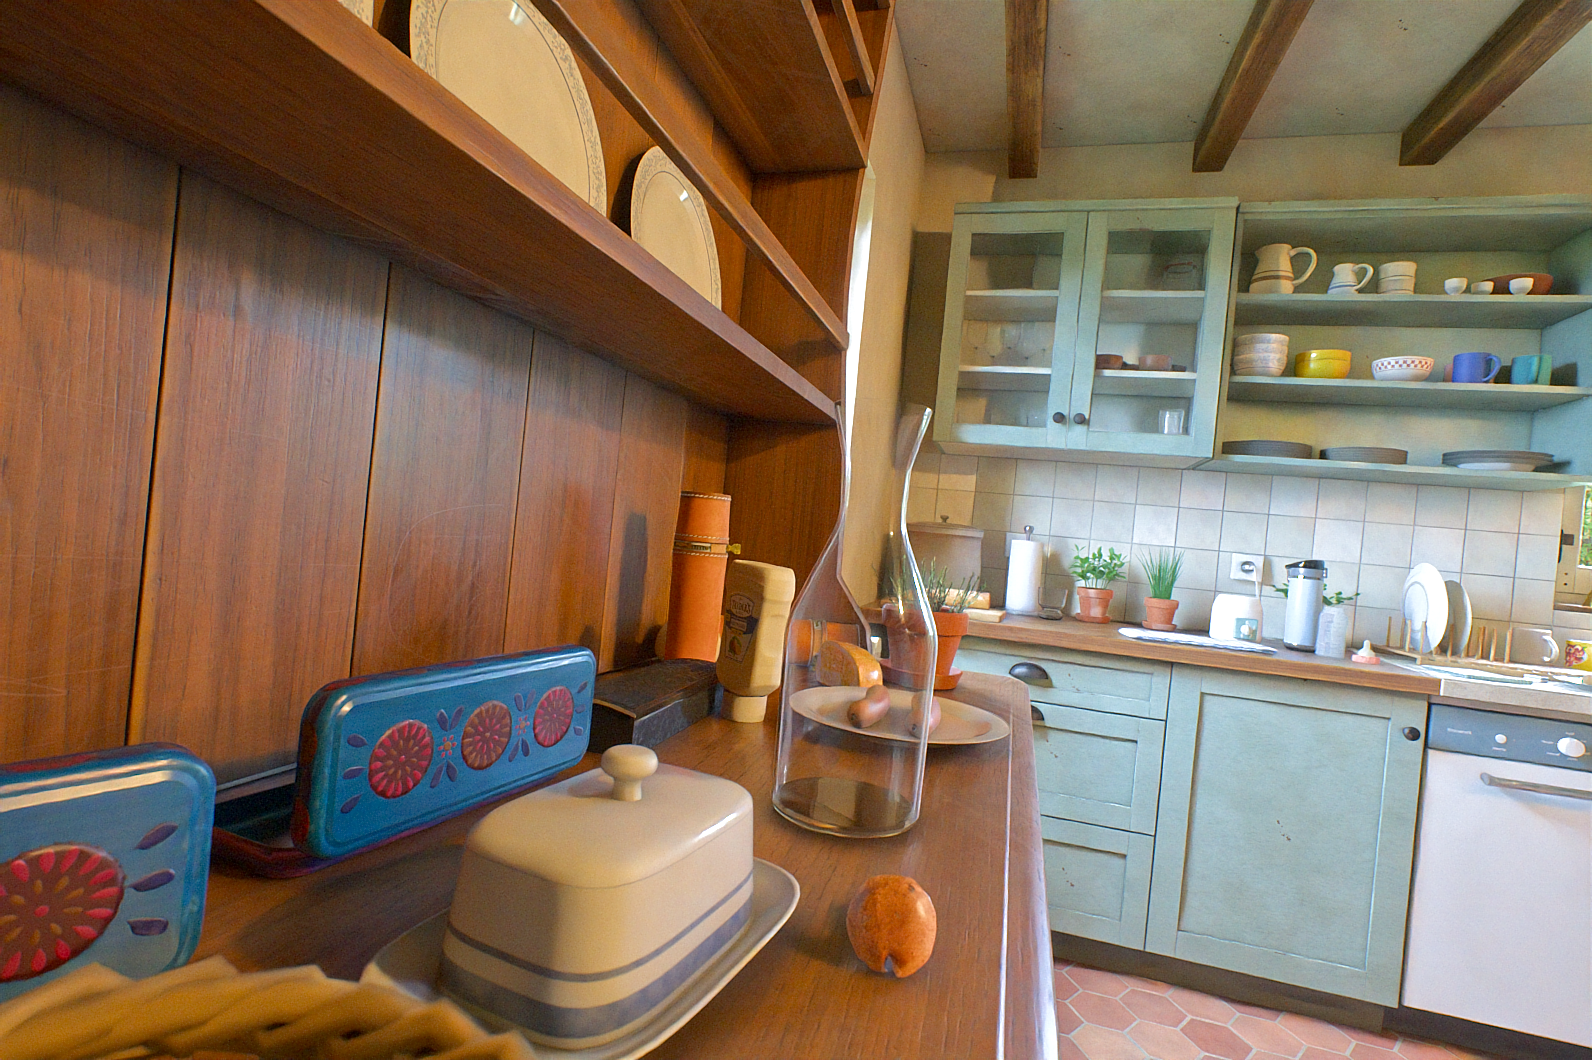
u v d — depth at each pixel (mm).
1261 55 1950
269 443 465
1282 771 1950
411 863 383
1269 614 2464
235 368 441
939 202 2800
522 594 719
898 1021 295
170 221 401
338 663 528
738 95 967
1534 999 1795
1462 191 2356
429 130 338
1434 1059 1844
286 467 477
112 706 396
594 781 335
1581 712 1743
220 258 427
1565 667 2141
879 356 2348
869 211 2075
